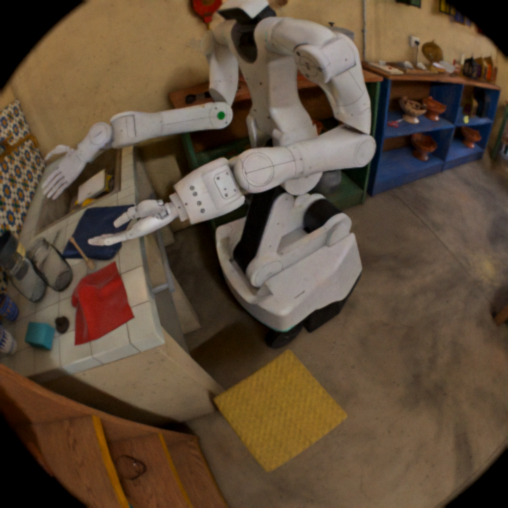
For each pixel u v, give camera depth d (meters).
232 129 1.486
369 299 1.421
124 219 0.405
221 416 1.110
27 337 0.453
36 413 0.340
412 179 1.982
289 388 0.787
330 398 0.753
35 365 0.441
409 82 1.632
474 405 0.939
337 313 1.316
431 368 1.128
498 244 1.537
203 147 1.495
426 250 1.578
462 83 1.367
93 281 0.563
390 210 1.818
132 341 0.485
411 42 1.335
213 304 1.489
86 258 0.584
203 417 1.108
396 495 0.750
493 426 0.821
